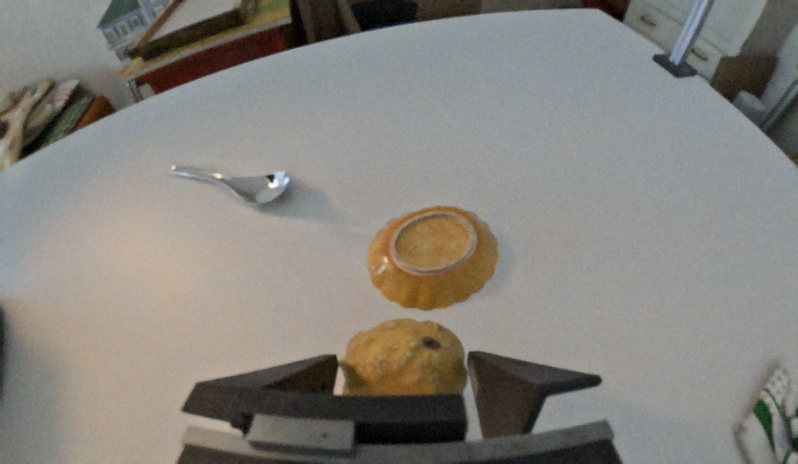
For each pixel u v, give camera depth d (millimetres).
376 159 313
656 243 238
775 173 276
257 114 376
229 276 244
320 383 125
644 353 187
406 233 238
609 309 210
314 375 118
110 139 387
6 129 1041
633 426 160
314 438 54
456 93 373
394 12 1473
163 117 401
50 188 336
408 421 59
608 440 53
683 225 246
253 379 81
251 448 55
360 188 292
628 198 268
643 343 192
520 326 210
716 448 138
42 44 1233
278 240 263
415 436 62
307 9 1107
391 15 1486
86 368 191
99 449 153
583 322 207
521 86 378
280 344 210
